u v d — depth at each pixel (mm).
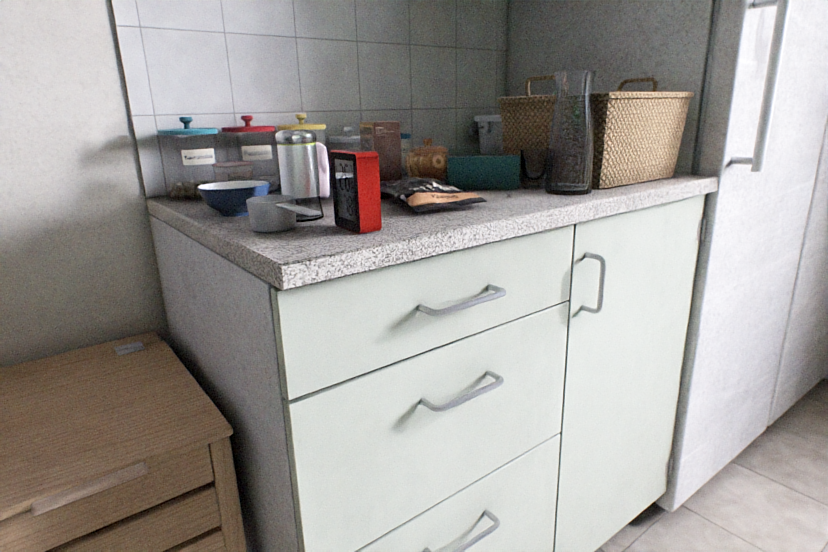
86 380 874
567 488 1042
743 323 1370
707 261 1166
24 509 599
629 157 989
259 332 633
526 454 928
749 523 1378
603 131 932
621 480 1181
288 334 588
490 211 794
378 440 706
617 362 1053
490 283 773
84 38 903
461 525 858
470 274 744
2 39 839
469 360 782
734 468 1587
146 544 710
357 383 663
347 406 662
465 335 765
